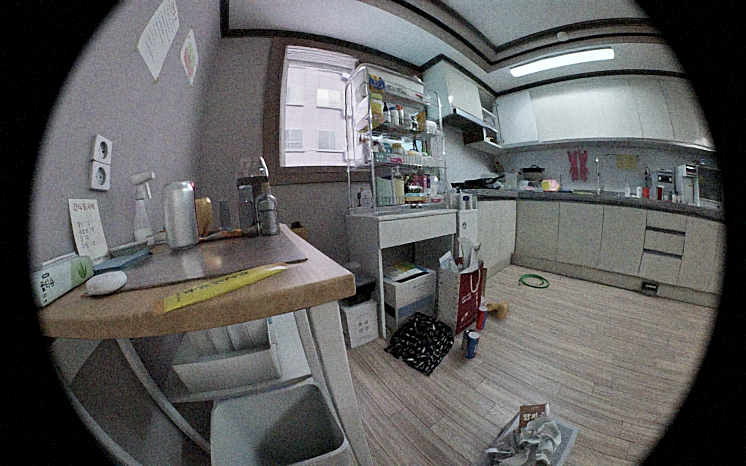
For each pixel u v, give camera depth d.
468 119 1.656
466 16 0.841
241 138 1.006
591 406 0.291
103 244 0.145
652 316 0.421
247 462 0.195
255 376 0.335
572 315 0.899
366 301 1.054
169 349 0.331
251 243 0.274
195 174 0.814
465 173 2.187
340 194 1.427
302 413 0.353
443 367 0.804
